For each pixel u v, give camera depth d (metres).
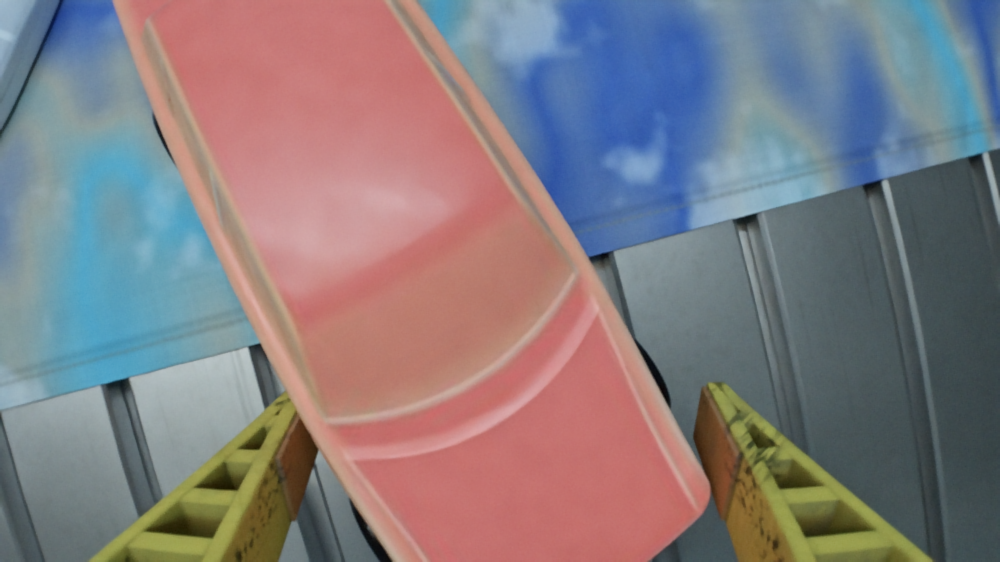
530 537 0.110
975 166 0.207
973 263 0.199
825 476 0.097
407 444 0.110
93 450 0.184
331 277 0.099
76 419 0.184
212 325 0.186
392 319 0.101
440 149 0.103
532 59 0.192
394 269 0.099
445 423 0.111
